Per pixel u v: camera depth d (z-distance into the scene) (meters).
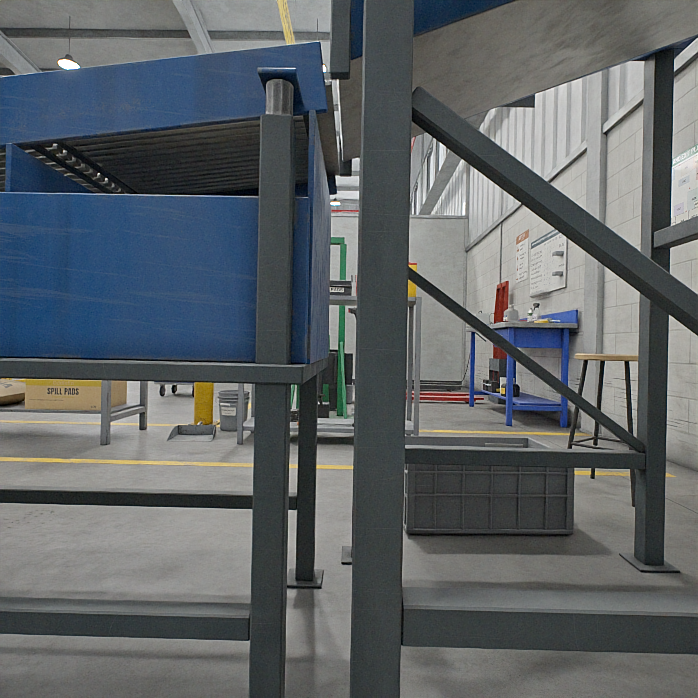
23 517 1.801
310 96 0.835
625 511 2.010
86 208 0.785
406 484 1.750
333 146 1.104
